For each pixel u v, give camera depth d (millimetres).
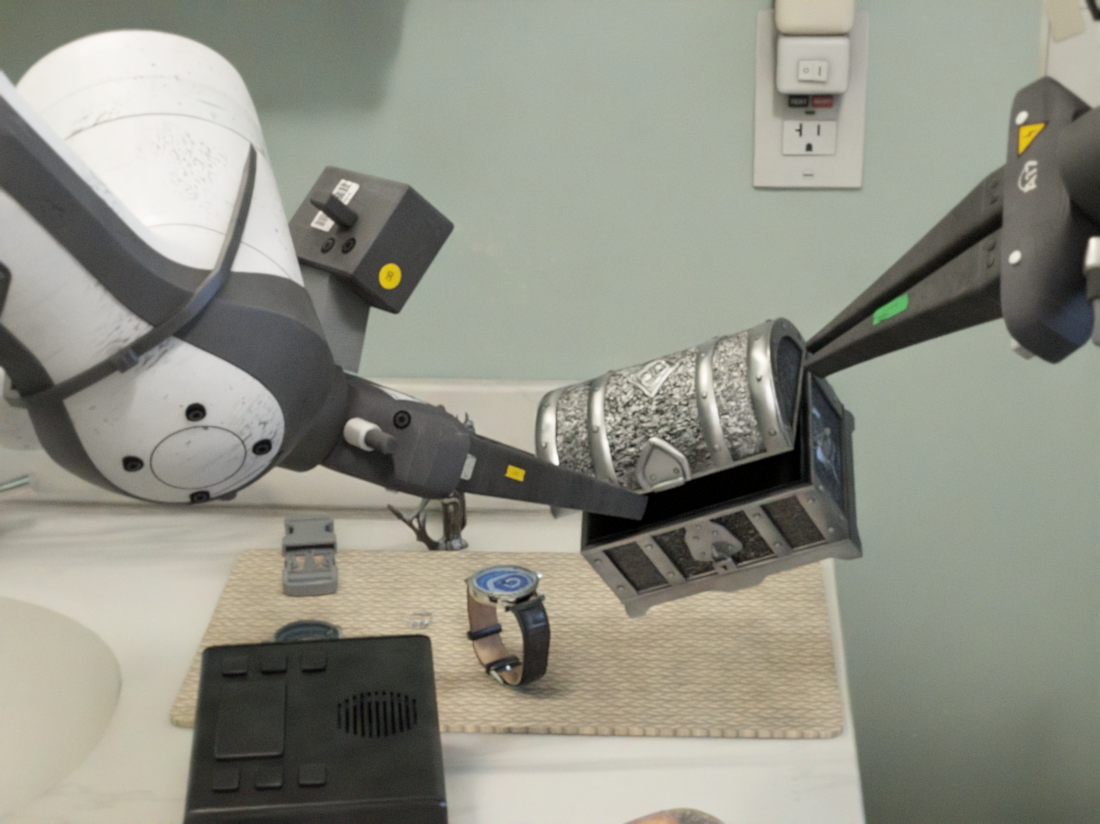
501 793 1096
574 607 1280
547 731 1150
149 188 695
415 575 1323
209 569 1344
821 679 1194
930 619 1453
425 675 1077
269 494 1429
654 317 1384
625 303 1382
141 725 1164
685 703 1171
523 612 1163
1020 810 1505
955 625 1453
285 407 689
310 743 1016
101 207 632
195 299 655
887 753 1495
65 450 688
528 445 1401
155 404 668
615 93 1329
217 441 682
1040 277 797
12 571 1345
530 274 1379
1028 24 1294
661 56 1318
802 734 1142
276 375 681
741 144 1336
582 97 1332
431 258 873
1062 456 1400
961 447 1403
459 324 1396
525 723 1153
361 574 1325
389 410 862
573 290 1381
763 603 1281
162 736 1153
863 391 1393
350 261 854
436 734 1025
